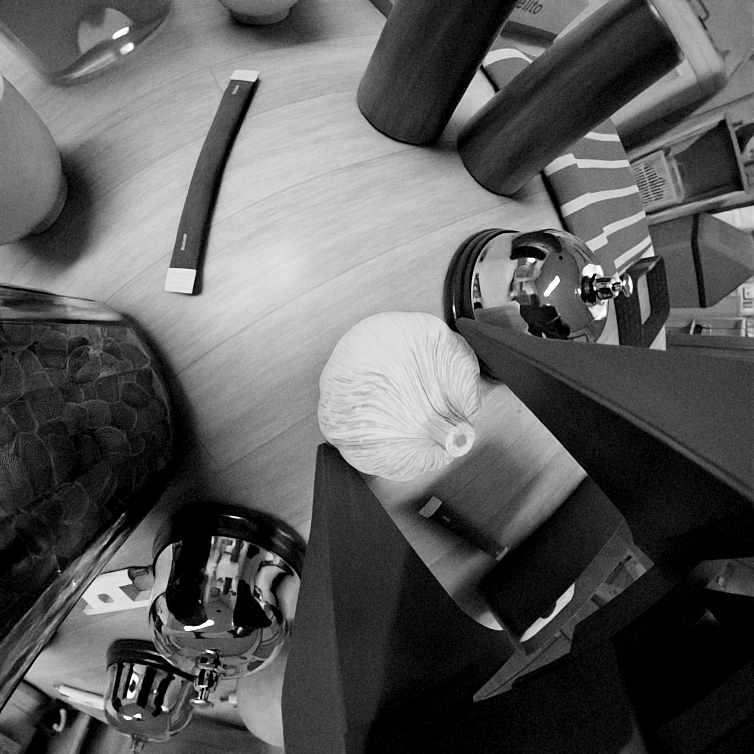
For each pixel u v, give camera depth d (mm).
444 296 103
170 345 75
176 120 61
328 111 80
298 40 69
